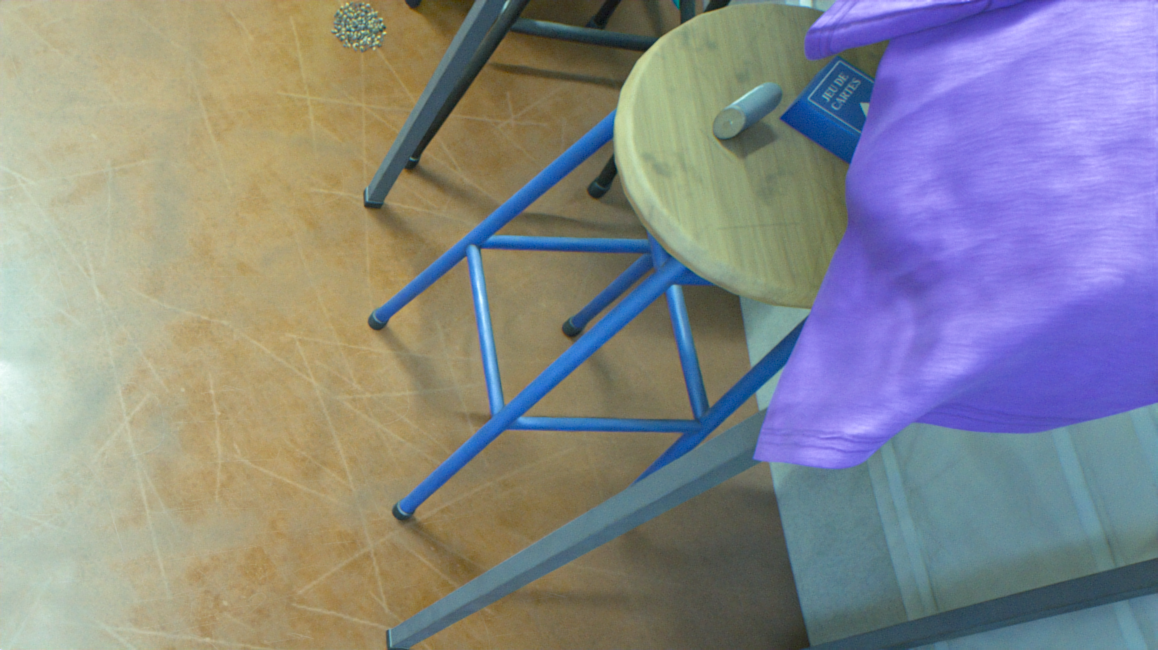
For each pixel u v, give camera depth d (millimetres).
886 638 1147
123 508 1209
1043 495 1099
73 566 1170
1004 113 537
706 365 1447
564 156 1039
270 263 1374
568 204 1502
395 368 1355
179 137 1413
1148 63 513
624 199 1522
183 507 1225
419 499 1233
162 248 1348
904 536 1223
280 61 1491
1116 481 1047
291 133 1453
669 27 1644
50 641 1133
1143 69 514
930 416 584
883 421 552
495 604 1261
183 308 1323
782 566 1355
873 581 1251
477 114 1527
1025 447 1119
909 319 563
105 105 1406
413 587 1248
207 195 1391
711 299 1487
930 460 1205
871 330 582
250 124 1445
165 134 1410
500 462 1335
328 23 1530
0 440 1207
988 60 548
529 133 1532
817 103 902
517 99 1549
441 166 1484
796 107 906
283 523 1244
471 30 1179
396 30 1550
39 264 1302
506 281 1437
